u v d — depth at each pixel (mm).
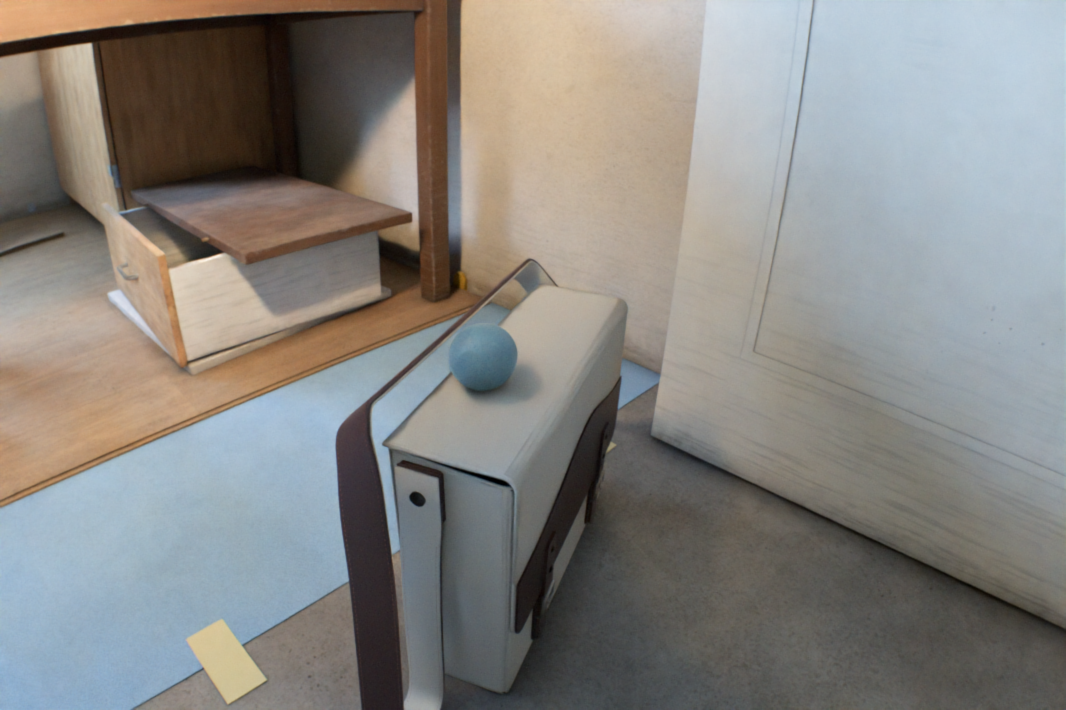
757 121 707
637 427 1046
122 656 607
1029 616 661
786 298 769
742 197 760
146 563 733
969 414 650
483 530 495
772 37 652
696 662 646
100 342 1247
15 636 603
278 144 1718
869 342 712
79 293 1490
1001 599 691
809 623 686
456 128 1352
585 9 1017
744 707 593
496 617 546
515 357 548
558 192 1219
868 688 600
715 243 811
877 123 612
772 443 859
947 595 707
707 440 936
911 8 538
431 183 1303
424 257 1407
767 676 625
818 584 739
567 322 687
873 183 641
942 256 616
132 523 793
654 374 1197
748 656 650
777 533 824
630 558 787
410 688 594
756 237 767
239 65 1626
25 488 823
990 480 653
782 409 829
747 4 655
